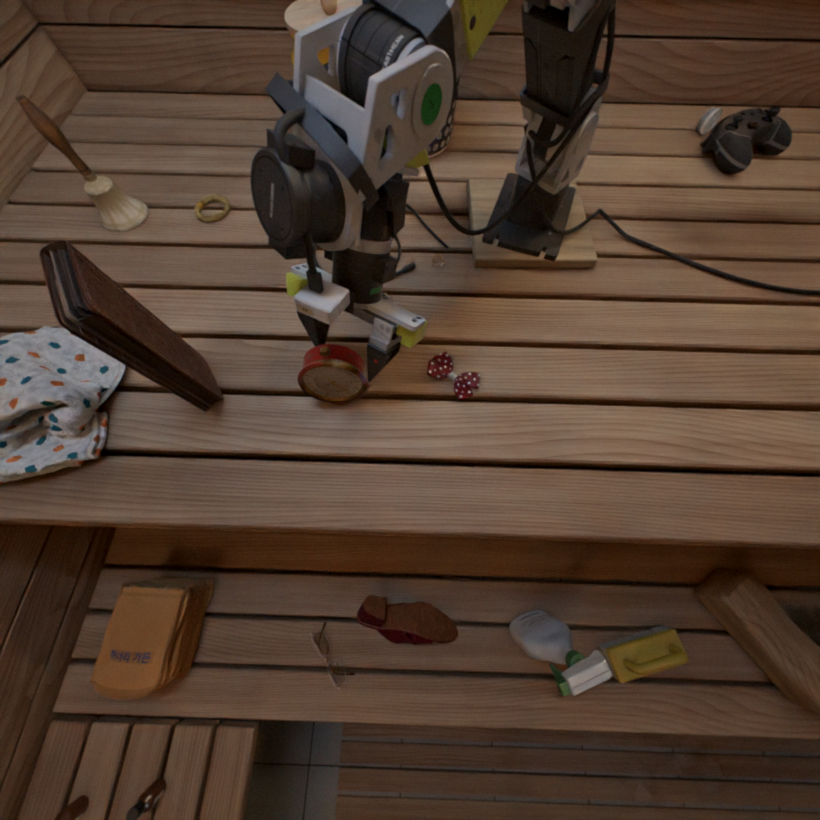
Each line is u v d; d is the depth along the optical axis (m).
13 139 0.571
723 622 0.702
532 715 0.659
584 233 0.514
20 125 0.580
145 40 0.622
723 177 0.593
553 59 0.301
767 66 0.631
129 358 0.298
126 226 0.531
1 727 0.578
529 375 0.439
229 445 0.401
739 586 0.671
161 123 0.646
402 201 0.253
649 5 0.563
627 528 0.367
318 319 0.266
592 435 0.408
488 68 0.645
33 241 0.536
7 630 0.588
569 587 0.745
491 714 0.659
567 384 0.434
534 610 0.721
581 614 0.725
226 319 0.471
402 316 0.311
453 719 0.656
